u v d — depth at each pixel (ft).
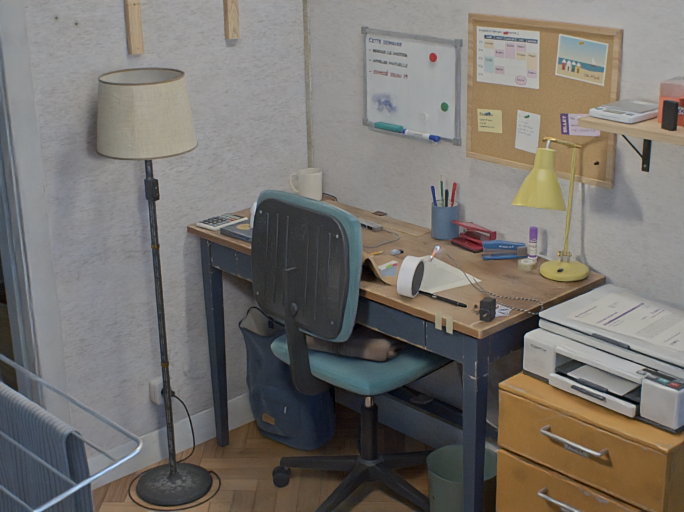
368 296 9.557
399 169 11.365
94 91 10.328
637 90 9.153
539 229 10.245
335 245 9.318
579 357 8.532
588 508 8.530
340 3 11.396
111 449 11.391
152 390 11.508
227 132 11.480
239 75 11.416
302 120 12.133
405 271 9.218
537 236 10.029
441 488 9.777
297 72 11.930
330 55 11.690
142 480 11.319
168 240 11.289
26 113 9.860
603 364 8.380
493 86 10.171
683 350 8.239
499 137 10.265
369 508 10.876
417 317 9.316
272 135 11.896
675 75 8.872
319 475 11.468
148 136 9.716
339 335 9.520
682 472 8.085
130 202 10.875
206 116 11.254
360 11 11.218
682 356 8.144
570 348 8.629
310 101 12.051
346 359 10.136
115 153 9.791
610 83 9.272
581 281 9.629
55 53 9.975
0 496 6.515
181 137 9.882
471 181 10.701
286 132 12.018
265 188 11.999
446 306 9.175
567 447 8.525
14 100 9.755
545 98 9.785
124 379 11.315
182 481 11.253
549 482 8.756
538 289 9.479
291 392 11.643
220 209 11.649
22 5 9.604
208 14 10.988
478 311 9.062
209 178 11.459
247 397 12.478
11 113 9.764
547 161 8.751
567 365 8.795
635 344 8.355
